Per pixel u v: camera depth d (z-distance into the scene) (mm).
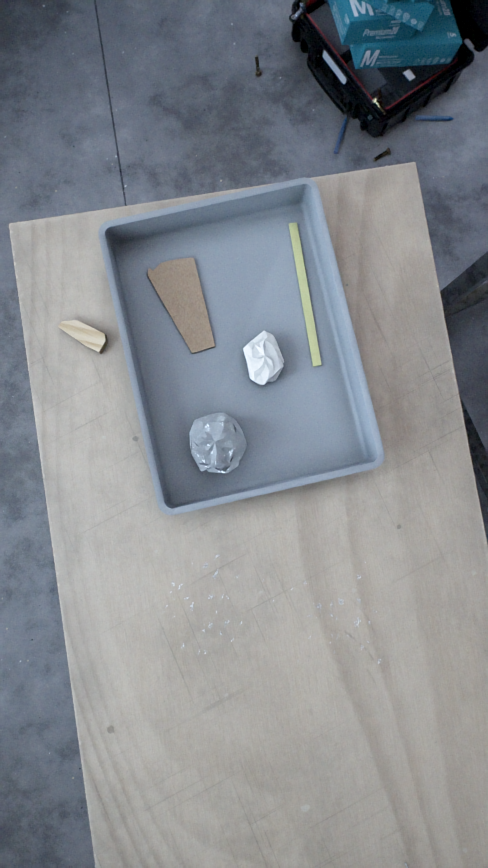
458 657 605
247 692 602
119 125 1422
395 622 607
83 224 640
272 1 1447
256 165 1415
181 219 608
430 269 636
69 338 630
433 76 1333
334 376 623
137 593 609
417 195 643
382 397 626
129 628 606
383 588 610
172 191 1409
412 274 636
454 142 1420
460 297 1039
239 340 626
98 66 1433
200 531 614
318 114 1425
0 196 1408
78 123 1422
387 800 593
